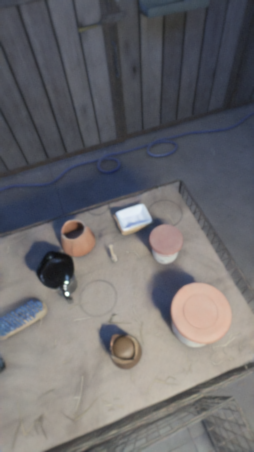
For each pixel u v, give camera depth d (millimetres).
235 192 2090
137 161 2341
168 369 737
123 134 2382
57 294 876
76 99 1973
